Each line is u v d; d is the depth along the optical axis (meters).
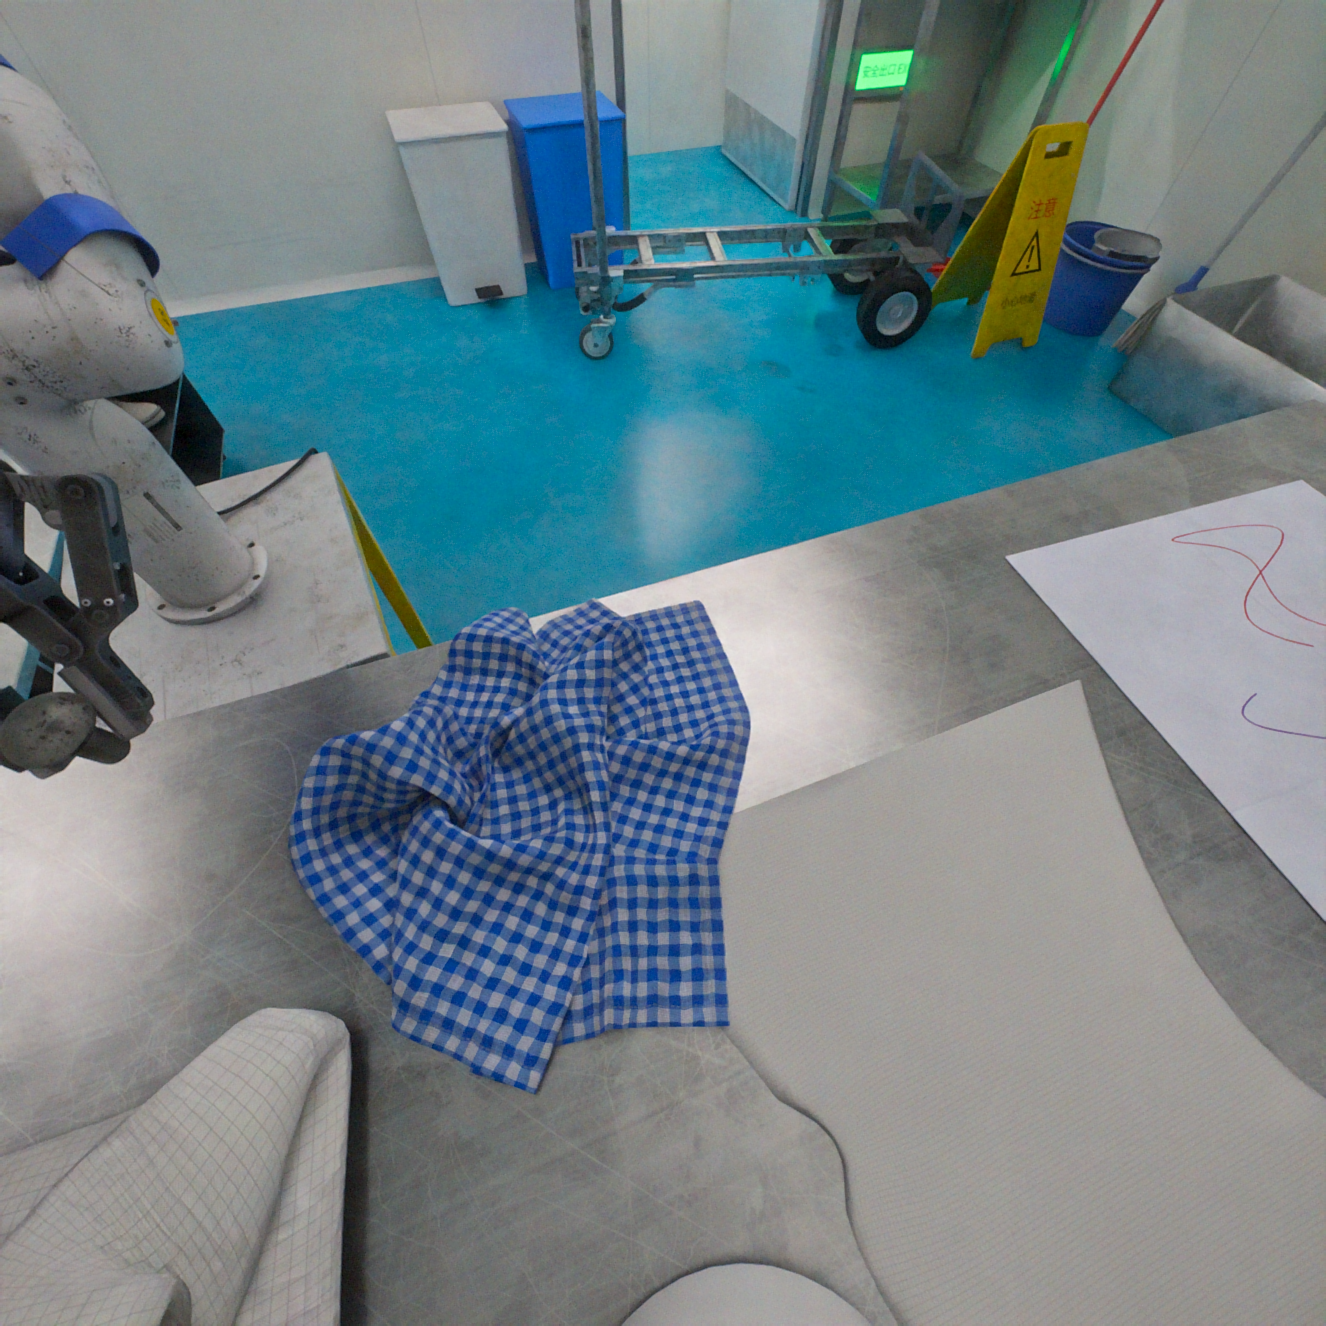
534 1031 0.263
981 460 1.850
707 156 3.365
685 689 0.375
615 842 0.320
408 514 1.692
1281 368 1.624
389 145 2.171
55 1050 0.267
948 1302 0.223
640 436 1.904
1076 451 1.880
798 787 0.341
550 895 0.298
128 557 0.248
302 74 1.961
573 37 2.122
